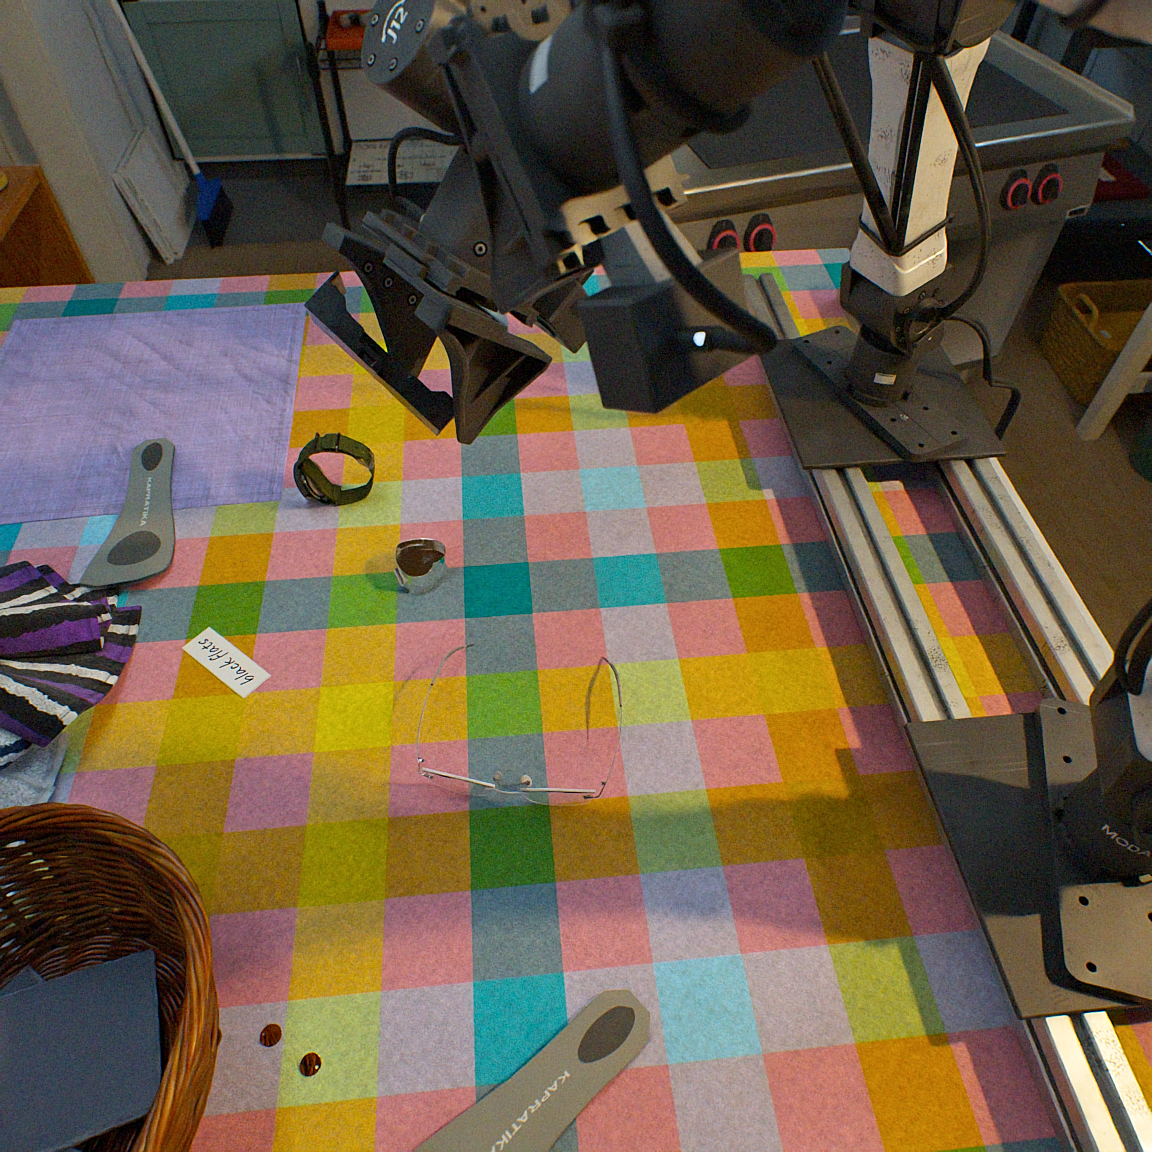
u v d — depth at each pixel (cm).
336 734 66.5
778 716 67.7
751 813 62.6
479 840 61.1
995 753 60.6
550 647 71.8
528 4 32.5
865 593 71.4
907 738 65.5
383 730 66.7
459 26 30.9
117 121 261.7
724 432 89.3
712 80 26.2
